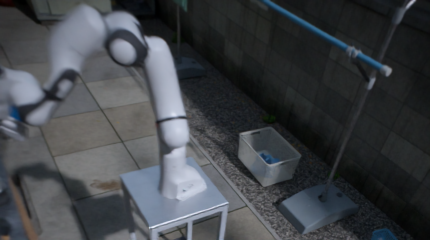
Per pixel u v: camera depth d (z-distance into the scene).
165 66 1.170
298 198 2.777
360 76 2.701
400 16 1.822
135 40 1.061
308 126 3.355
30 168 2.887
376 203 2.954
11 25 4.628
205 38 4.440
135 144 3.236
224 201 1.600
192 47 4.807
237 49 3.934
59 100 1.170
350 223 2.802
